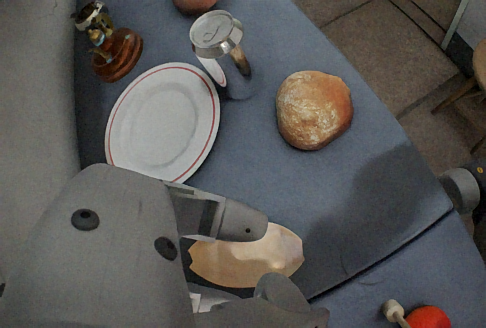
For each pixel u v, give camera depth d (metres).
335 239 0.277
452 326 0.189
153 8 0.544
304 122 0.286
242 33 0.284
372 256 0.257
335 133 0.291
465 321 0.185
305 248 0.284
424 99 1.100
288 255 0.280
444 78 1.095
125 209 0.054
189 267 0.287
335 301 0.249
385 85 1.186
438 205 0.251
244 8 0.453
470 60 0.981
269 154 0.340
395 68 1.199
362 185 0.290
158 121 0.409
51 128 0.415
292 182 0.318
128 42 0.470
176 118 0.400
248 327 0.057
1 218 0.237
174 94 0.419
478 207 0.355
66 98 0.503
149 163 0.385
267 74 0.386
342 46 1.334
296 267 0.260
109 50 0.463
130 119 0.426
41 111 0.406
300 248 0.264
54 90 0.472
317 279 0.266
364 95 0.329
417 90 1.124
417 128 1.065
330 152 0.317
